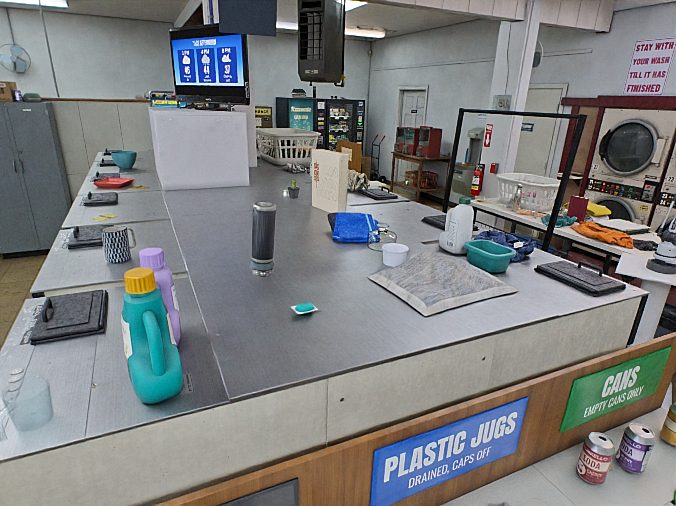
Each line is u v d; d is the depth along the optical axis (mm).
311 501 813
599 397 1154
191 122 2464
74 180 5112
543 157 5908
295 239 1743
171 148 2466
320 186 2185
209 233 1785
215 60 2637
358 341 1026
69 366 924
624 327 1397
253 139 3388
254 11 2192
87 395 838
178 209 2137
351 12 6483
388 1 3720
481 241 1605
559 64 5524
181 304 1209
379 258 1564
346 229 1753
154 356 781
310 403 931
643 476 1104
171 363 825
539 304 1243
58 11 7147
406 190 9162
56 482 745
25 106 4403
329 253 1598
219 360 937
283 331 1060
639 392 1248
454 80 7334
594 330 1325
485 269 1503
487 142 5039
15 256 4886
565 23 4601
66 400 823
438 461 938
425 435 887
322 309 1175
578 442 1201
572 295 1342
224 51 2570
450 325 1112
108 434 751
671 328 2946
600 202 5206
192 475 863
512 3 4239
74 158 5037
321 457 784
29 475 720
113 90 7874
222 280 1339
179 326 1020
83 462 753
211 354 982
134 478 808
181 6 6421
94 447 752
